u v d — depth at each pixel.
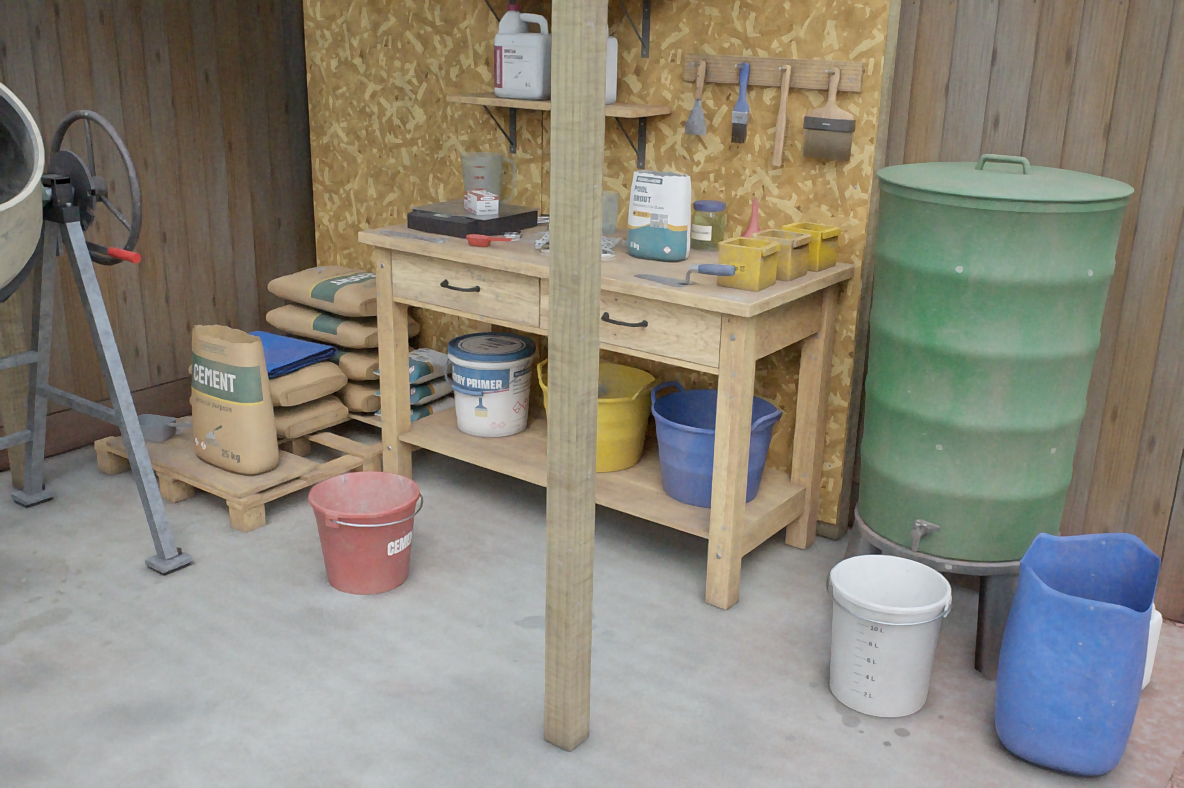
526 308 3.347
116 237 4.159
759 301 2.889
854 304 3.360
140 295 4.281
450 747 2.571
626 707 2.733
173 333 4.437
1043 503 2.801
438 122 4.150
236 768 2.483
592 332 2.290
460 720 2.669
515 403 3.806
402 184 4.334
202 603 3.156
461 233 3.553
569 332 2.262
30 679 2.786
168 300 4.389
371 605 3.167
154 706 2.693
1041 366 2.647
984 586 2.873
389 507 3.387
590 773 2.495
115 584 3.246
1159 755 2.598
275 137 4.628
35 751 2.522
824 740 2.626
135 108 4.112
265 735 2.597
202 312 4.522
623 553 3.502
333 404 4.124
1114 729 2.422
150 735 2.587
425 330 4.454
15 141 2.993
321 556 3.439
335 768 2.491
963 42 3.135
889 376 2.825
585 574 2.458
